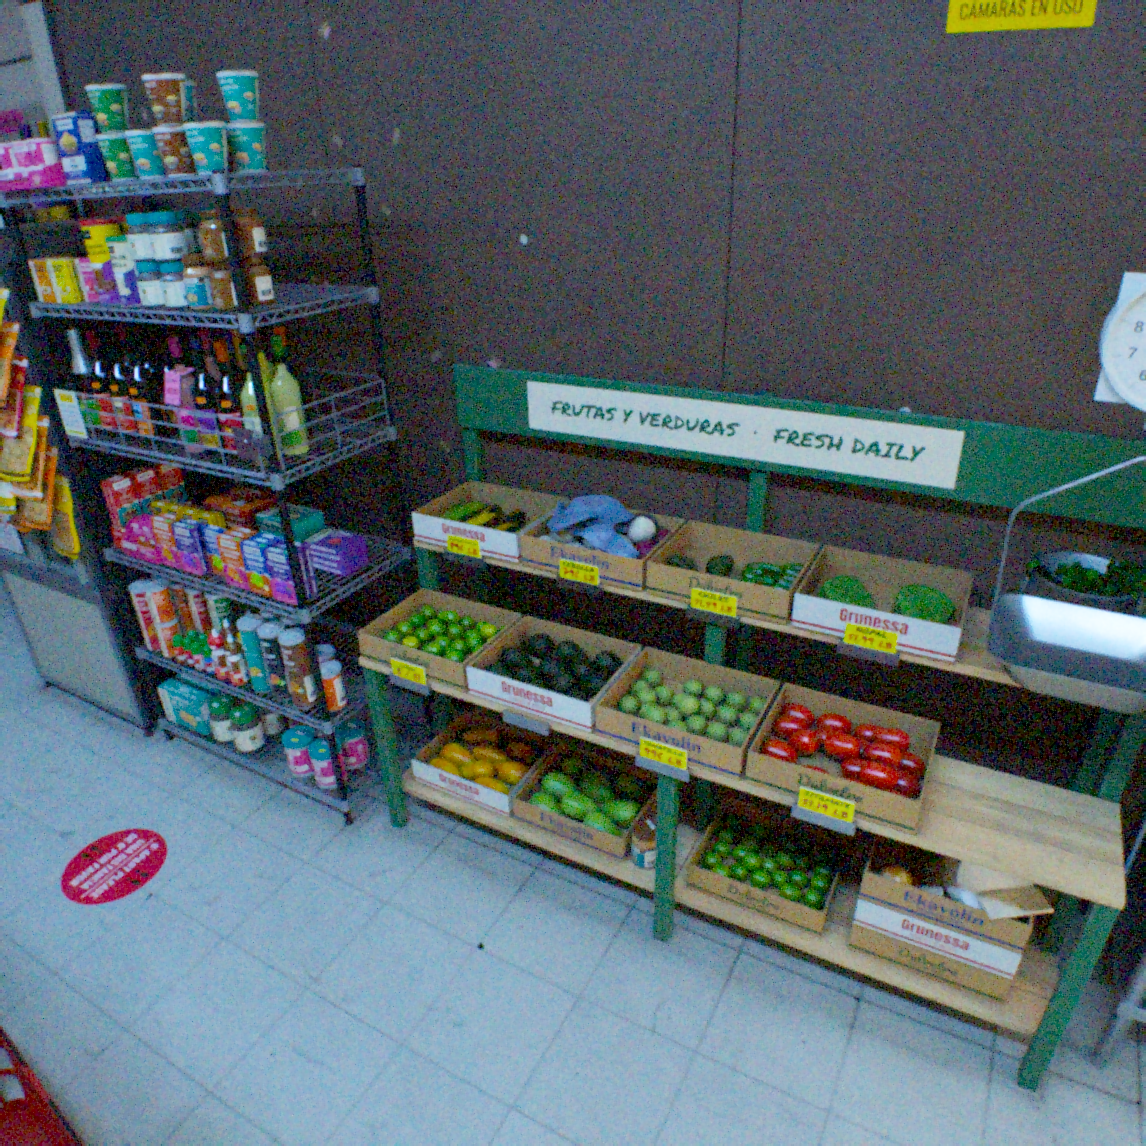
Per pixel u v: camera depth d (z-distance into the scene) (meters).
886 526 1.924
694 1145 1.611
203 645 2.548
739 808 2.207
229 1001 1.928
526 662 2.052
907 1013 1.854
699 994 1.923
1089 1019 1.811
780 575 1.964
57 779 2.672
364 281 2.383
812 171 1.680
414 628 2.273
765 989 1.928
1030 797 1.623
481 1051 1.808
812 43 1.579
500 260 2.133
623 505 2.267
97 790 2.621
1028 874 1.452
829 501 1.969
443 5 1.912
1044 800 1.613
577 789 2.315
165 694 2.734
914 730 1.752
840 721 1.782
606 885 2.233
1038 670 1.305
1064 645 1.489
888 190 1.626
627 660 1.975
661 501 2.201
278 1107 1.696
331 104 2.182
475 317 2.246
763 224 1.774
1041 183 1.492
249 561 2.161
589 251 2.001
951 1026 1.818
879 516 1.923
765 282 1.825
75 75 2.616
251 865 2.324
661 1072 1.753
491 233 2.112
